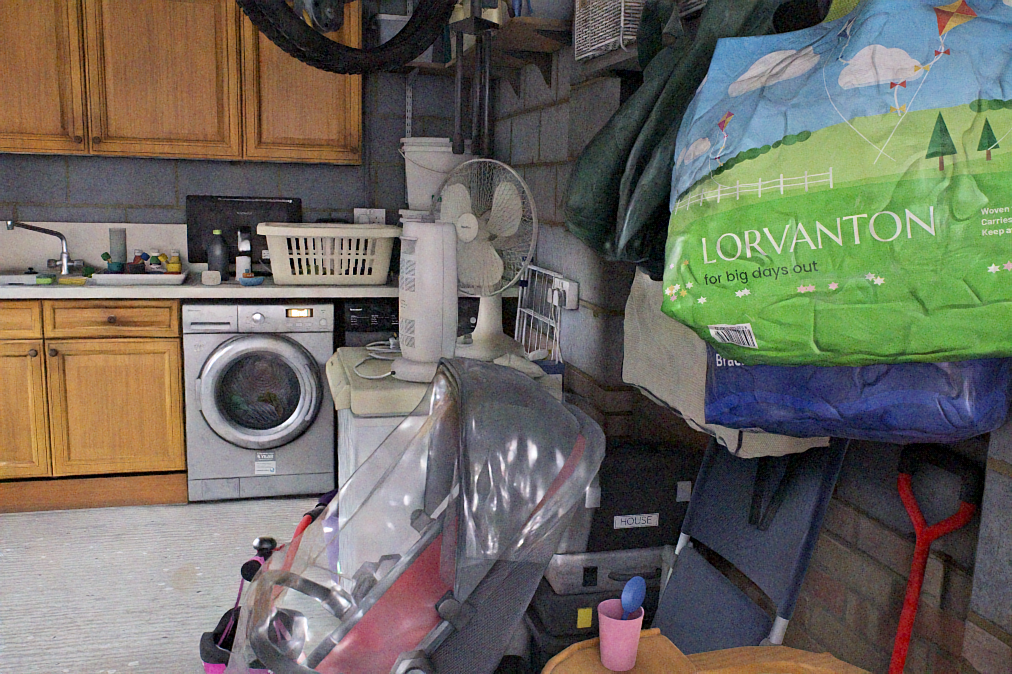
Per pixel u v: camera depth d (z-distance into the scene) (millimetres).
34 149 3478
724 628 1630
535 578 1305
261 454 3632
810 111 926
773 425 1236
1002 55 845
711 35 1310
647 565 2038
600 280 2578
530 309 3597
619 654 1198
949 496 1384
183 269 3764
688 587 1778
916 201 840
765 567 1653
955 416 1033
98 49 3473
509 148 3965
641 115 1438
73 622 2627
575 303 2768
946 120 838
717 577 1706
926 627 1438
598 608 1216
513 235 2493
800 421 1195
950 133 832
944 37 888
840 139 884
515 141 3864
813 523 1490
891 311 888
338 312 4011
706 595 1713
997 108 816
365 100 4054
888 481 1523
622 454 2078
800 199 902
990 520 1175
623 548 2017
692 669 1217
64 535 3263
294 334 3582
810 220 900
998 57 845
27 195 3785
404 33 1972
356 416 2077
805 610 1771
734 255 949
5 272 3787
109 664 2405
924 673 1445
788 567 1563
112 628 2598
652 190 1351
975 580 1202
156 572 2977
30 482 3443
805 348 972
